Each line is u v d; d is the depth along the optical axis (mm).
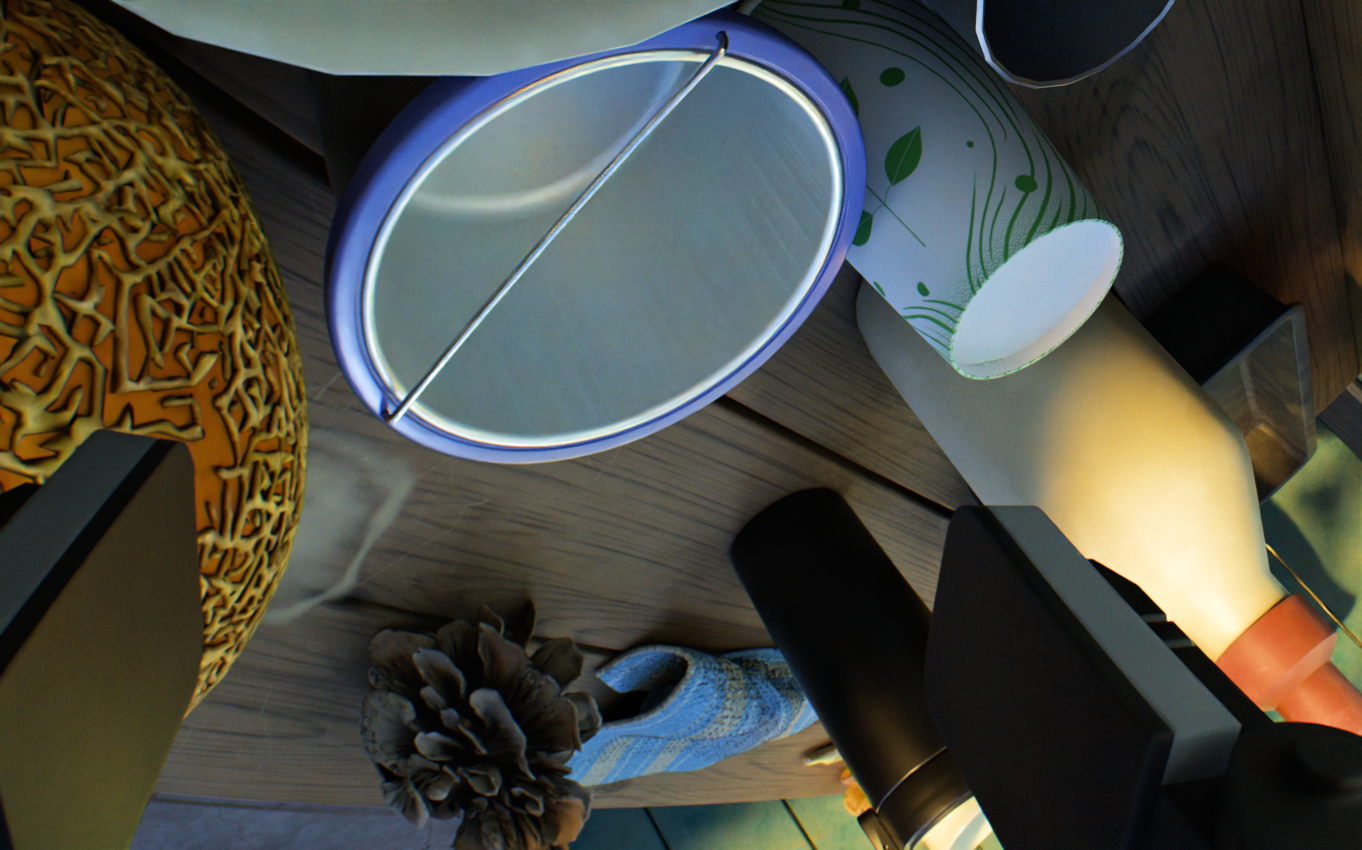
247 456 134
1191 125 492
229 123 207
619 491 385
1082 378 351
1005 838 76
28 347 97
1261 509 1168
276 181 223
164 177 130
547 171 278
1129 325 380
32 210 103
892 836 389
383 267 218
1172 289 590
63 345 103
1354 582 1108
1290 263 682
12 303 97
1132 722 63
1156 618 85
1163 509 328
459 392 212
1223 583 329
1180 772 62
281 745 335
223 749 313
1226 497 339
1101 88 428
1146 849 62
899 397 476
